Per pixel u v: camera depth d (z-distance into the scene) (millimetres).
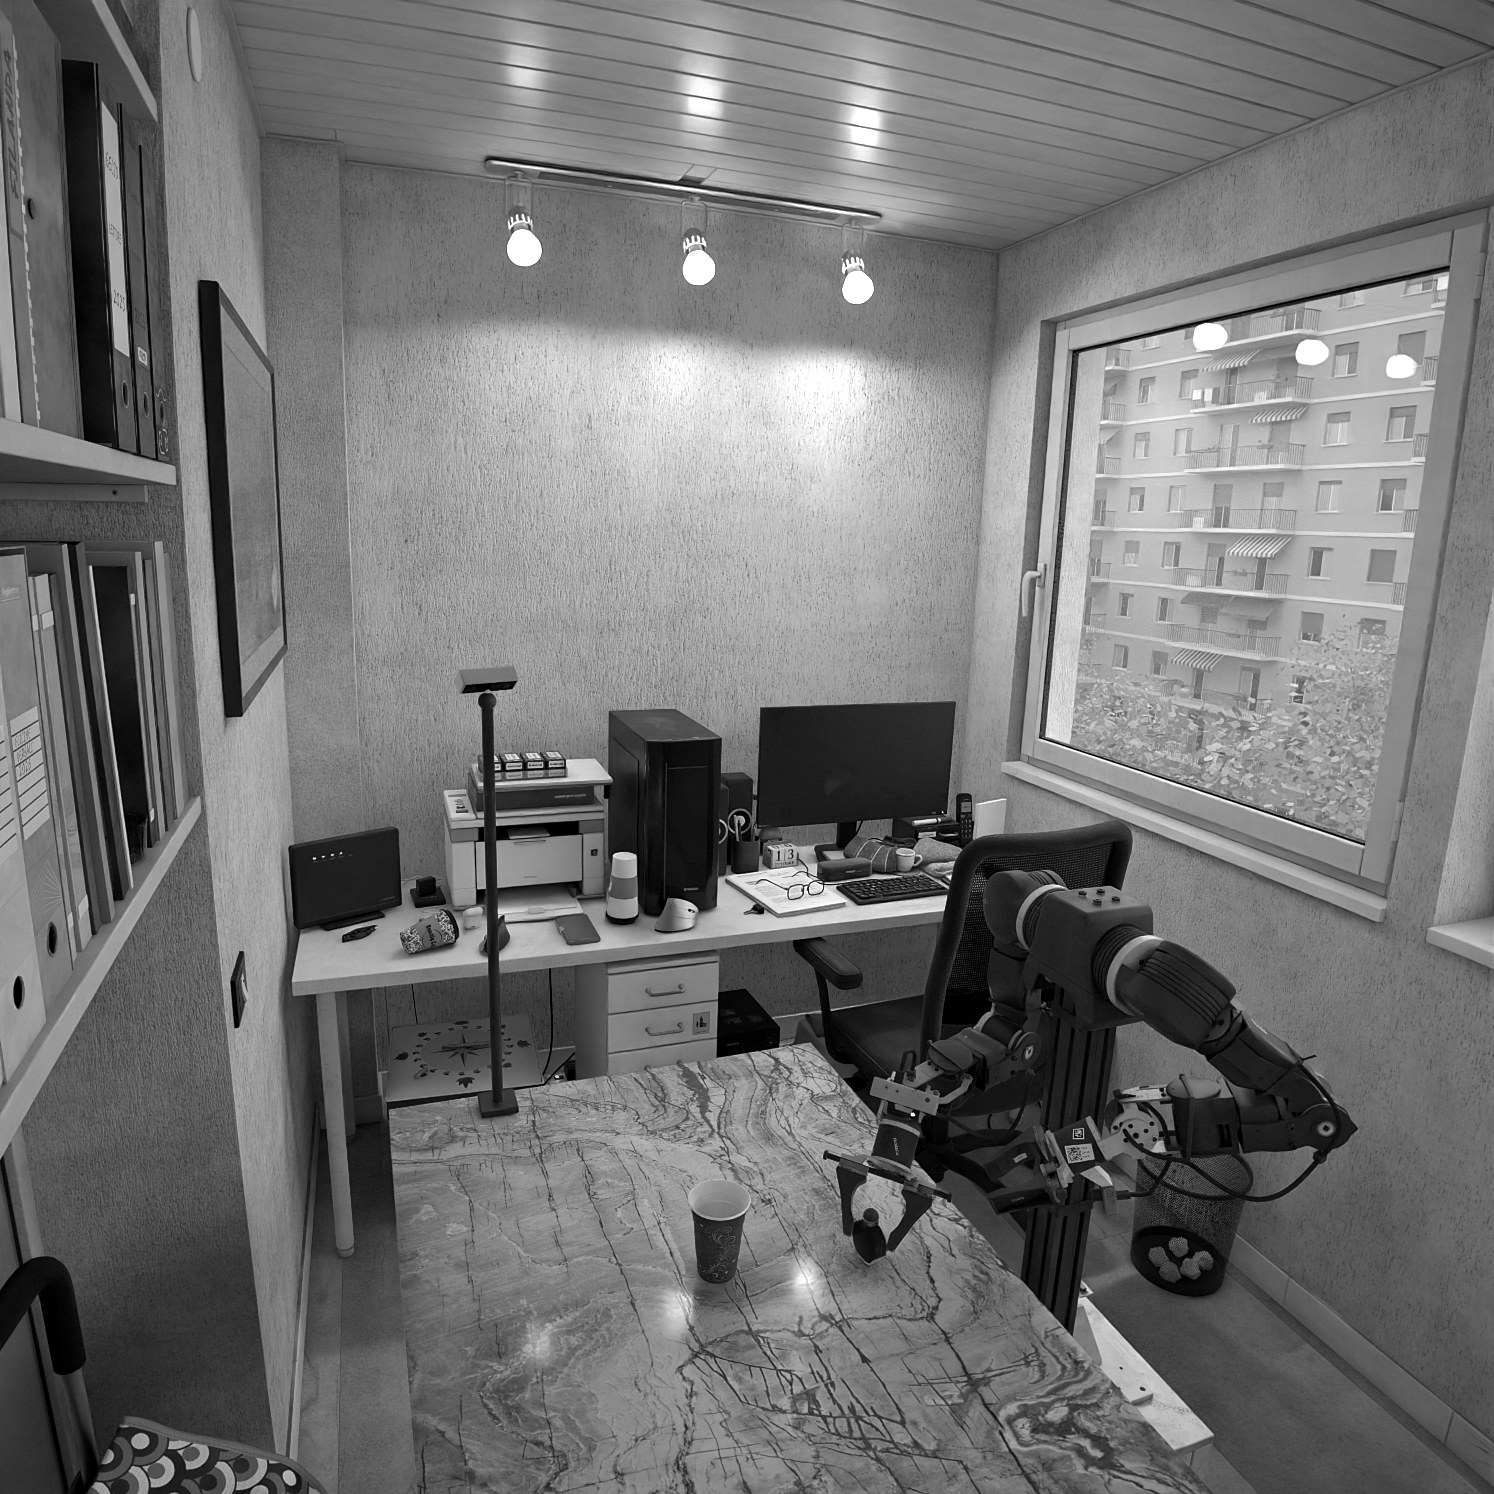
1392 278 1930
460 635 2772
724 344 2851
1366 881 2054
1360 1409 1920
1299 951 2155
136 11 1135
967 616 3308
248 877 1724
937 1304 1220
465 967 2197
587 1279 1246
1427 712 1858
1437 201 1776
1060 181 2440
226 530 1492
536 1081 2423
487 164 2403
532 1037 2633
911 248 2980
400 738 2775
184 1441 978
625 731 2606
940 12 1657
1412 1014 1906
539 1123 1580
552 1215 1364
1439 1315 1855
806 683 3159
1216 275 2326
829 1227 1358
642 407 2810
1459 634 1792
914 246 2982
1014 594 3098
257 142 2214
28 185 746
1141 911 1272
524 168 2423
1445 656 1819
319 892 2332
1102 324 2706
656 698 3004
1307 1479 1767
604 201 2661
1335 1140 1095
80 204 887
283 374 2376
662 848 2461
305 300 2359
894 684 3267
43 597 782
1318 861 2164
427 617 2732
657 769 2418
